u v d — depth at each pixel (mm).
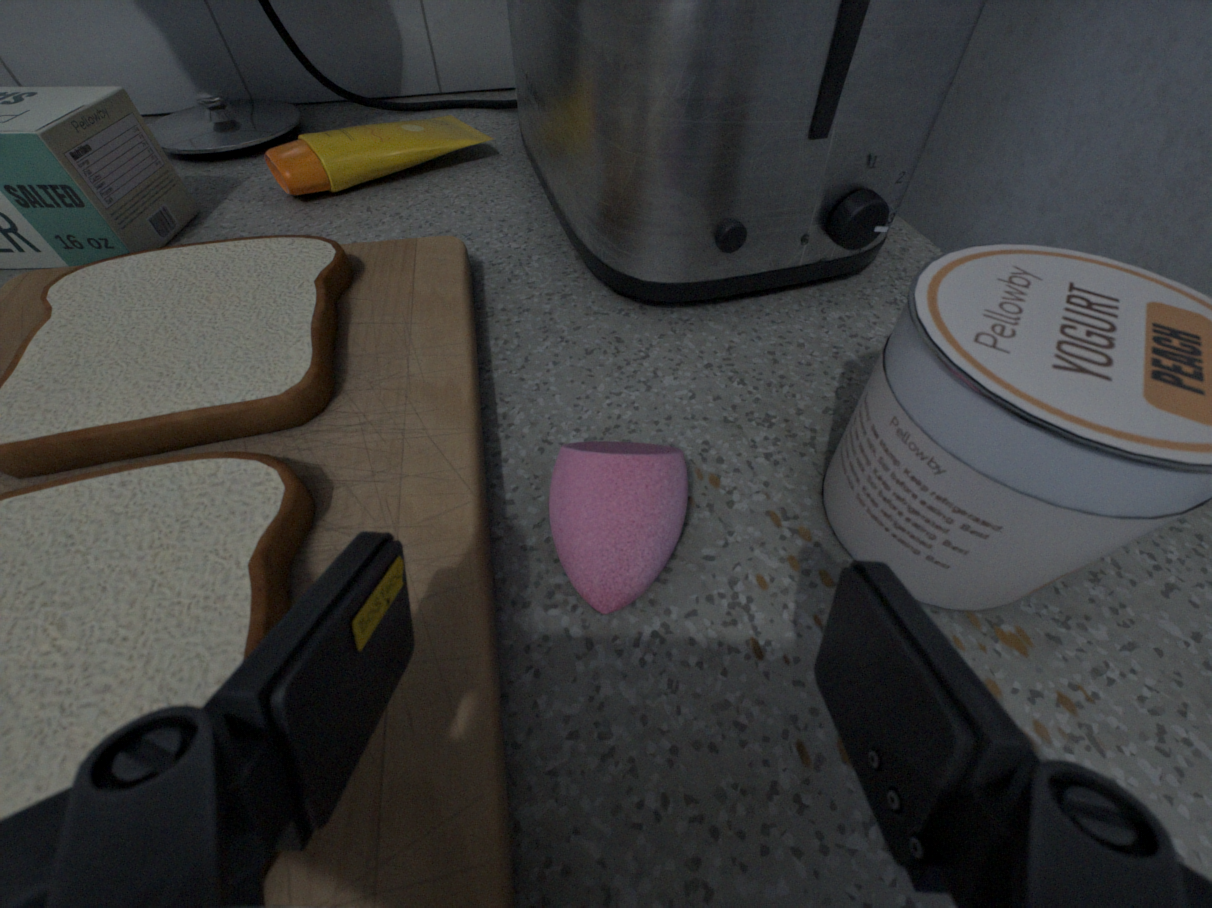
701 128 180
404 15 398
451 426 171
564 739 127
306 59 352
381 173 322
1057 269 125
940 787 67
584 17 179
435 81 435
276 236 223
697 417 198
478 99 436
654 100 176
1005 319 112
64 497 135
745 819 117
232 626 114
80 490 136
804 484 178
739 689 135
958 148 279
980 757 63
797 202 211
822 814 118
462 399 179
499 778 110
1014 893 52
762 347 225
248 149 358
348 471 158
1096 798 58
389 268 232
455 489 154
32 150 221
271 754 66
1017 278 122
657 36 163
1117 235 216
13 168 226
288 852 99
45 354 171
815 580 155
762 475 180
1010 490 105
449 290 222
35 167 226
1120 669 138
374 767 108
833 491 160
